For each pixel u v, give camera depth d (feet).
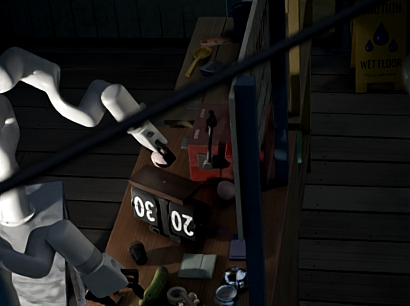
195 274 8.606
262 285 7.531
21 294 9.051
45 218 9.937
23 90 16.834
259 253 7.306
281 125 9.092
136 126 1.091
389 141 14.629
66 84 16.856
